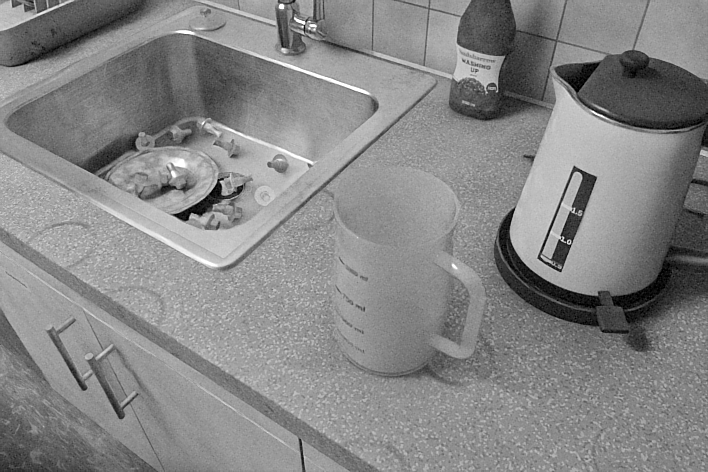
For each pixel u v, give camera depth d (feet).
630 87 1.618
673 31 2.401
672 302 2.012
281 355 1.873
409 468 1.604
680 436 1.657
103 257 2.197
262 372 1.828
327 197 2.437
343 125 3.237
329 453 1.738
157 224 2.312
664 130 1.535
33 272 2.937
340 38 3.402
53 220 2.348
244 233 2.272
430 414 1.719
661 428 1.677
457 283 2.085
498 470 1.597
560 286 1.927
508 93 2.990
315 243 2.240
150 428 3.484
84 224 2.329
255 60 3.358
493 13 2.509
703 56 2.390
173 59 3.640
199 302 2.035
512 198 2.418
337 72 3.176
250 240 2.236
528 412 1.721
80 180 2.519
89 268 2.157
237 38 3.476
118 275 2.131
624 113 1.553
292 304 2.023
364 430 1.685
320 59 3.283
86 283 2.109
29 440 4.850
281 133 3.557
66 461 4.719
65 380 4.129
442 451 1.638
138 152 3.520
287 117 3.455
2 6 3.787
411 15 3.053
